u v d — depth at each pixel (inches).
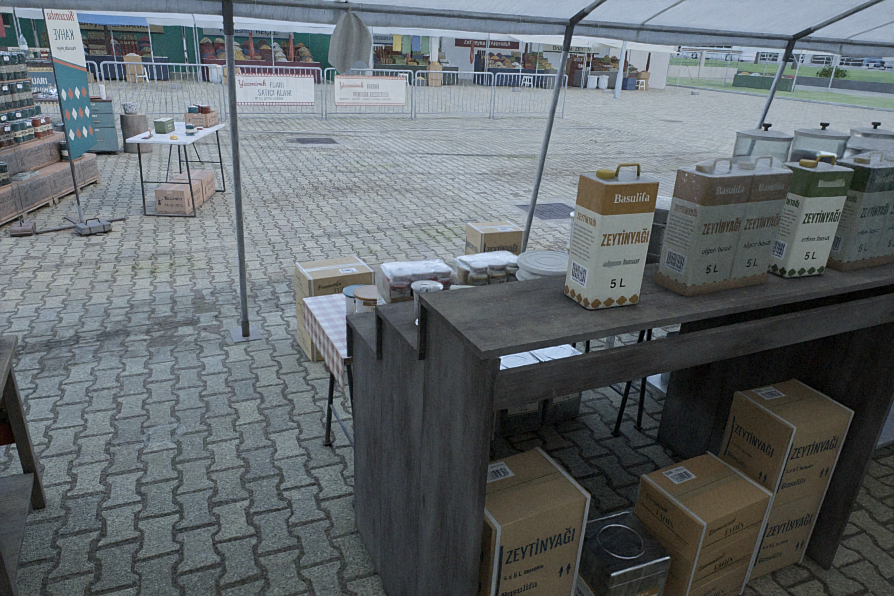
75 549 93.04
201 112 277.90
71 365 142.31
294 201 288.44
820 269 72.38
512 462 72.89
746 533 85.31
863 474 89.45
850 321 73.48
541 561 68.48
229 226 247.37
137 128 370.50
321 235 242.38
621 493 110.80
